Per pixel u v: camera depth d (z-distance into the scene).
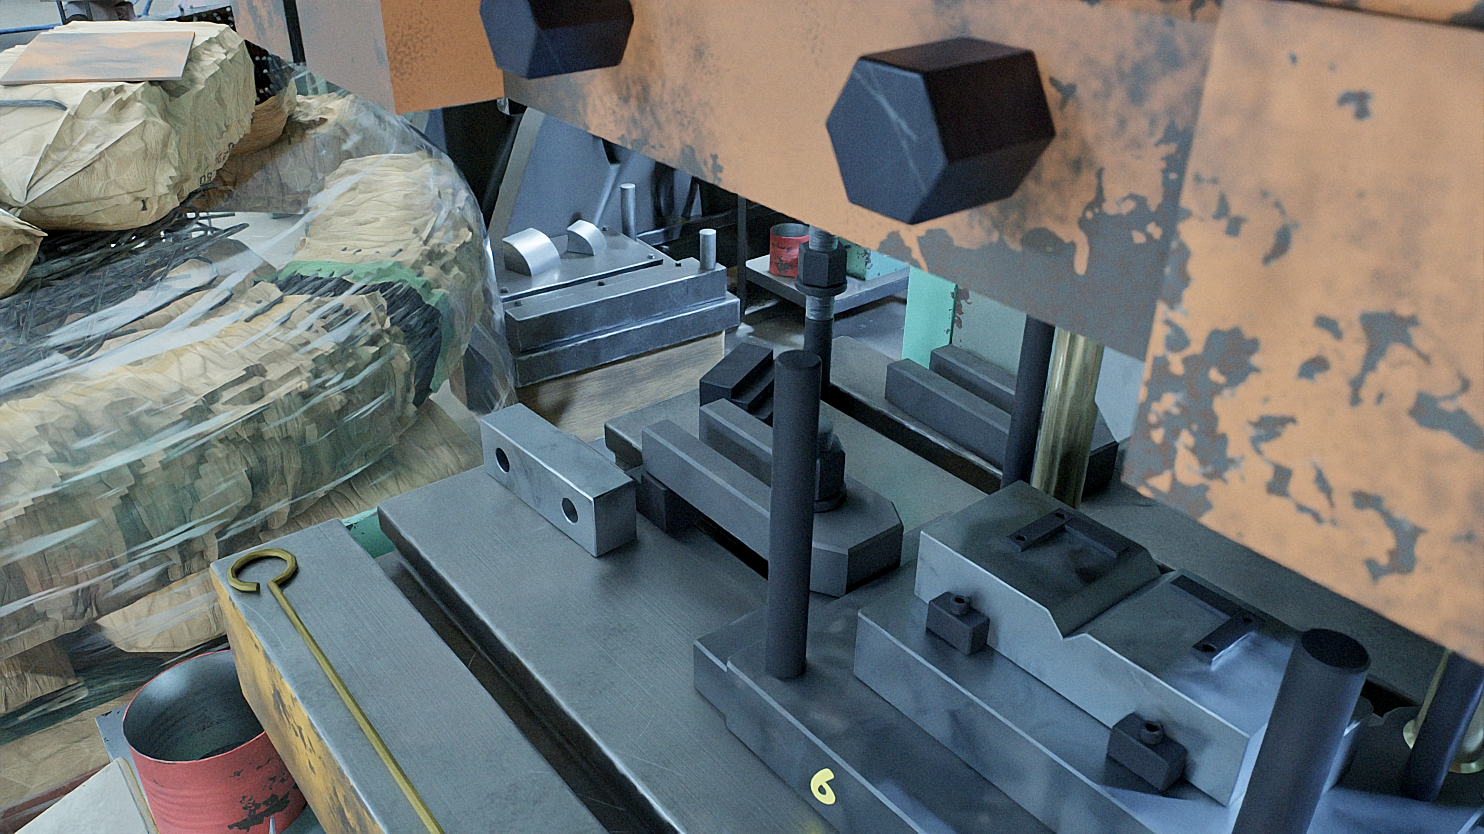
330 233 1.505
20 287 1.227
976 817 0.436
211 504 1.123
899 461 0.736
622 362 2.266
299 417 1.184
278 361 1.209
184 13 1.670
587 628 0.590
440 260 1.491
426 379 1.547
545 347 2.116
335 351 1.250
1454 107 0.108
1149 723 0.406
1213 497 0.142
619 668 0.564
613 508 0.636
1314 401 0.128
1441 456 0.119
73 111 1.221
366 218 1.551
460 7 0.307
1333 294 0.122
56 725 1.241
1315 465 0.130
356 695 0.546
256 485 1.164
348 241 1.491
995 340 0.799
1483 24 0.105
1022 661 0.456
